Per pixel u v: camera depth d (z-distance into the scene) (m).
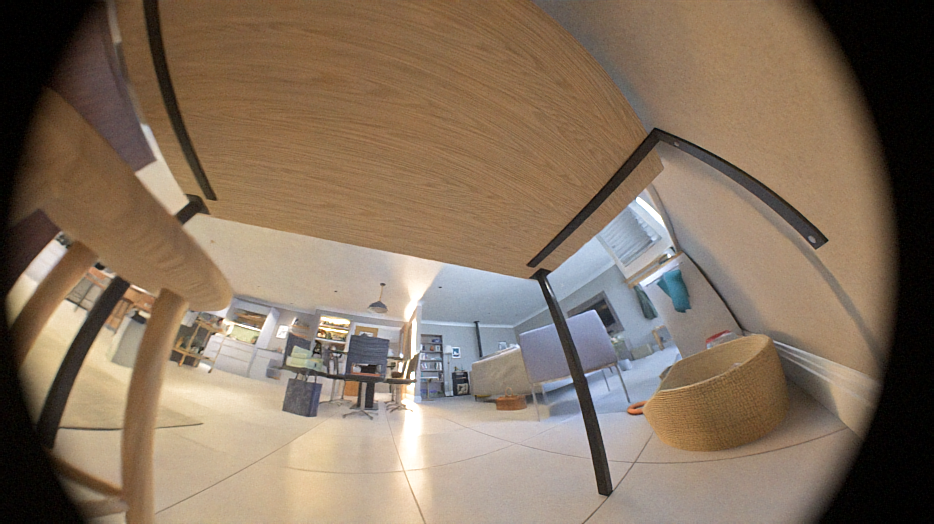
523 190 0.347
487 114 0.228
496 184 0.335
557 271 3.819
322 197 0.317
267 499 0.146
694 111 0.092
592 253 3.342
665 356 1.468
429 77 0.181
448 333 5.763
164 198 1.062
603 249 3.249
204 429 0.261
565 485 0.267
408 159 0.283
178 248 0.057
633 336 2.845
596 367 0.917
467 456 0.592
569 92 0.189
